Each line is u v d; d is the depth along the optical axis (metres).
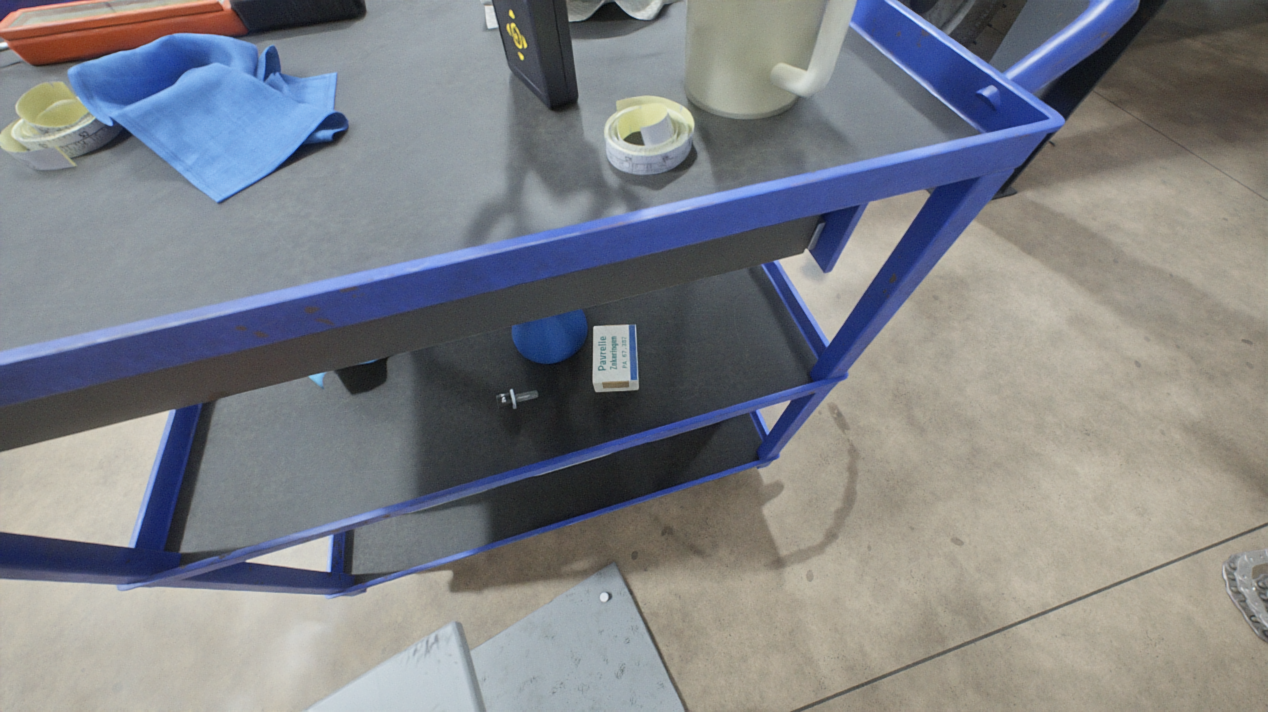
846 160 0.296
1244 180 1.563
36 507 1.054
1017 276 1.356
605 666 0.852
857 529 0.983
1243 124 1.735
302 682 0.861
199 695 0.854
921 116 0.321
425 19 0.427
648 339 0.626
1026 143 0.275
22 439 0.293
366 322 0.295
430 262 0.217
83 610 0.936
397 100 0.350
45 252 0.268
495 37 0.403
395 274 0.214
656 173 0.294
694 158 0.302
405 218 0.276
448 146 0.316
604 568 0.943
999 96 0.295
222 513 0.512
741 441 0.892
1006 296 1.317
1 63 0.400
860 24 0.393
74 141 0.315
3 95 0.369
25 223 0.283
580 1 0.427
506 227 0.270
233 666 0.877
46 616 0.932
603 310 0.655
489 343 0.629
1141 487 1.016
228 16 0.403
